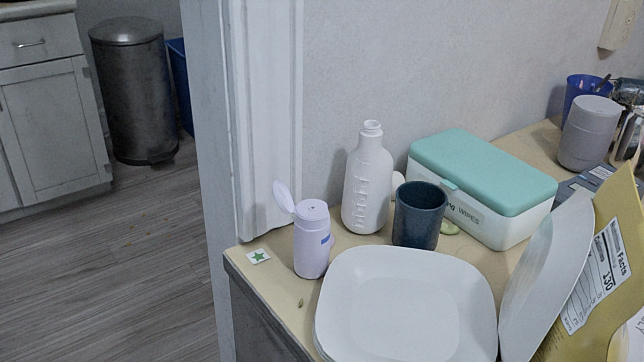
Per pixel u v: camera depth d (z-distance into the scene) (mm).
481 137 1166
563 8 1116
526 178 890
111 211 2421
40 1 1952
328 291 743
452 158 936
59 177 2292
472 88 1062
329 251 806
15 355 1772
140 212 2422
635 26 1342
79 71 2129
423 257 806
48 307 1947
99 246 2226
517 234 873
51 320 1898
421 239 825
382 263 806
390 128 973
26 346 1803
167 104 2672
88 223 2347
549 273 580
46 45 2013
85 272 2099
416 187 858
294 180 863
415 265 802
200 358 1785
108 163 2388
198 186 2602
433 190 850
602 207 592
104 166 2385
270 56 730
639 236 512
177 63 2763
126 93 2513
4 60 1955
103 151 2348
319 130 871
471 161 929
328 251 799
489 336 685
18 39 1949
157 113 2630
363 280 788
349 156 862
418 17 881
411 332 713
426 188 856
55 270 2103
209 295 2019
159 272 2111
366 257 808
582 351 520
